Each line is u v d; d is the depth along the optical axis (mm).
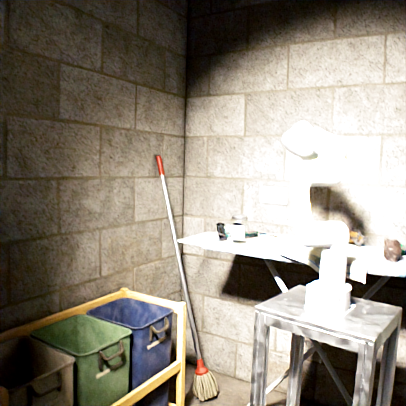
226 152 2081
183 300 2298
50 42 1401
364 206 1733
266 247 1537
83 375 1227
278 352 2004
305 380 1933
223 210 2115
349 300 1208
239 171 2048
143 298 1756
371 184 1711
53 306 1509
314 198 1851
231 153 2065
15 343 1305
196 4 2111
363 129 1710
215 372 2213
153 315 1705
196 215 2210
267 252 1472
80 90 1545
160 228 2081
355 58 1703
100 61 1623
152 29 1893
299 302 1294
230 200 2089
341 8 1715
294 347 1482
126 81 1771
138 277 1950
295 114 1869
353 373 1804
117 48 1702
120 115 1754
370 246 1609
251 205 2026
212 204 2148
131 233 1883
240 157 2040
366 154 1712
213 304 2191
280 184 1936
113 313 1728
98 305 1672
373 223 1718
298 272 1919
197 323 2257
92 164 1635
